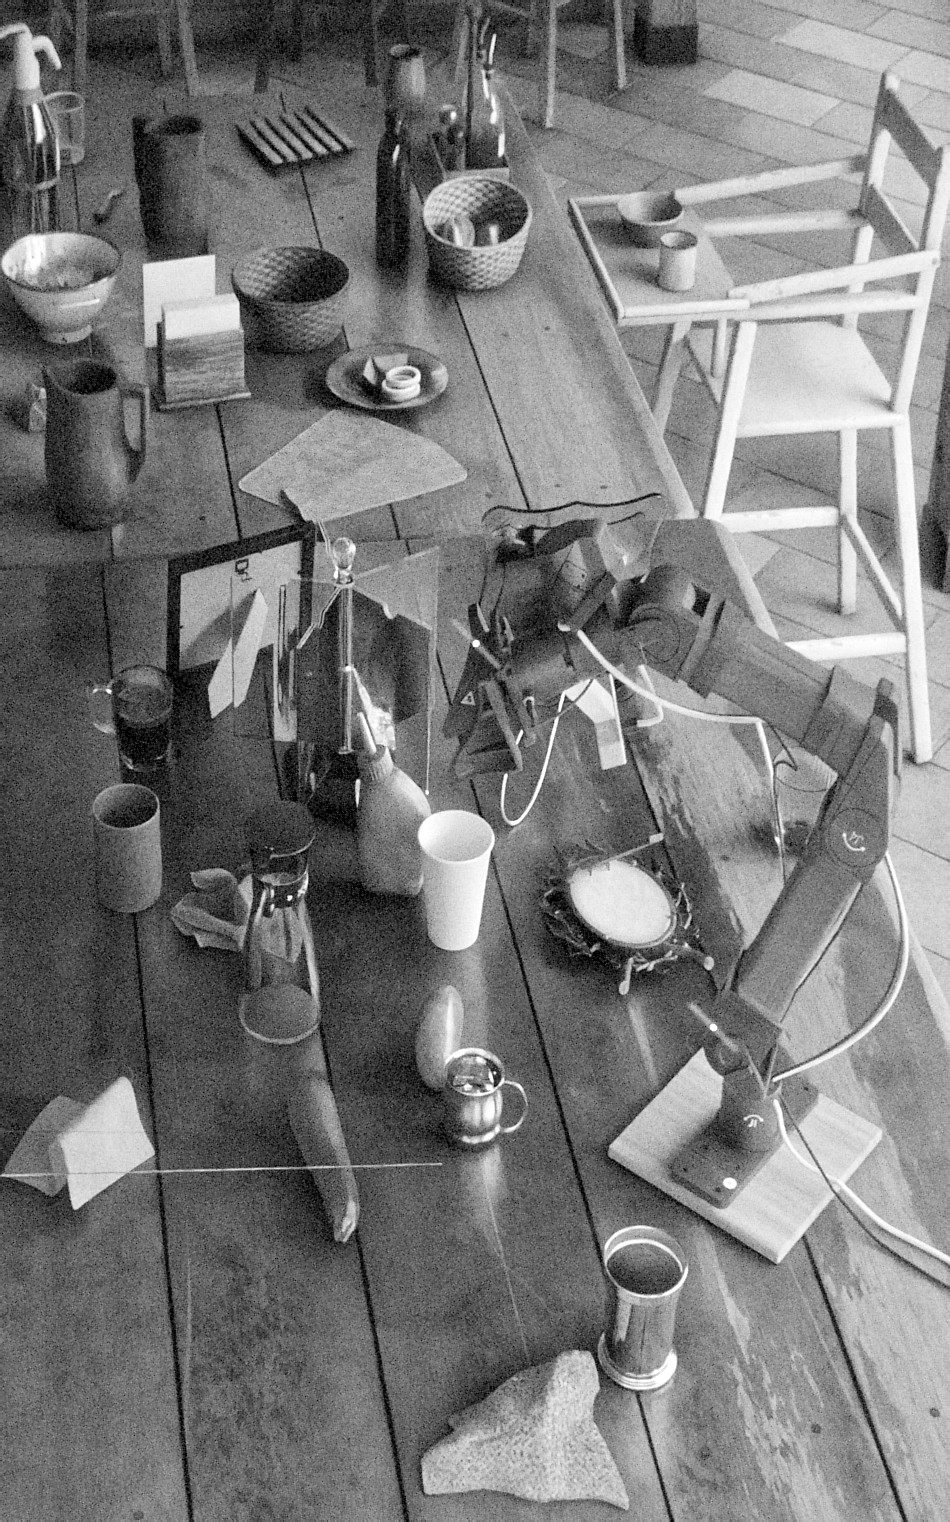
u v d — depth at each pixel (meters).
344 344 3.990
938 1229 2.517
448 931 2.822
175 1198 2.540
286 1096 2.655
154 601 3.384
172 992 2.779
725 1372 2.375
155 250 4.221
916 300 4.228
